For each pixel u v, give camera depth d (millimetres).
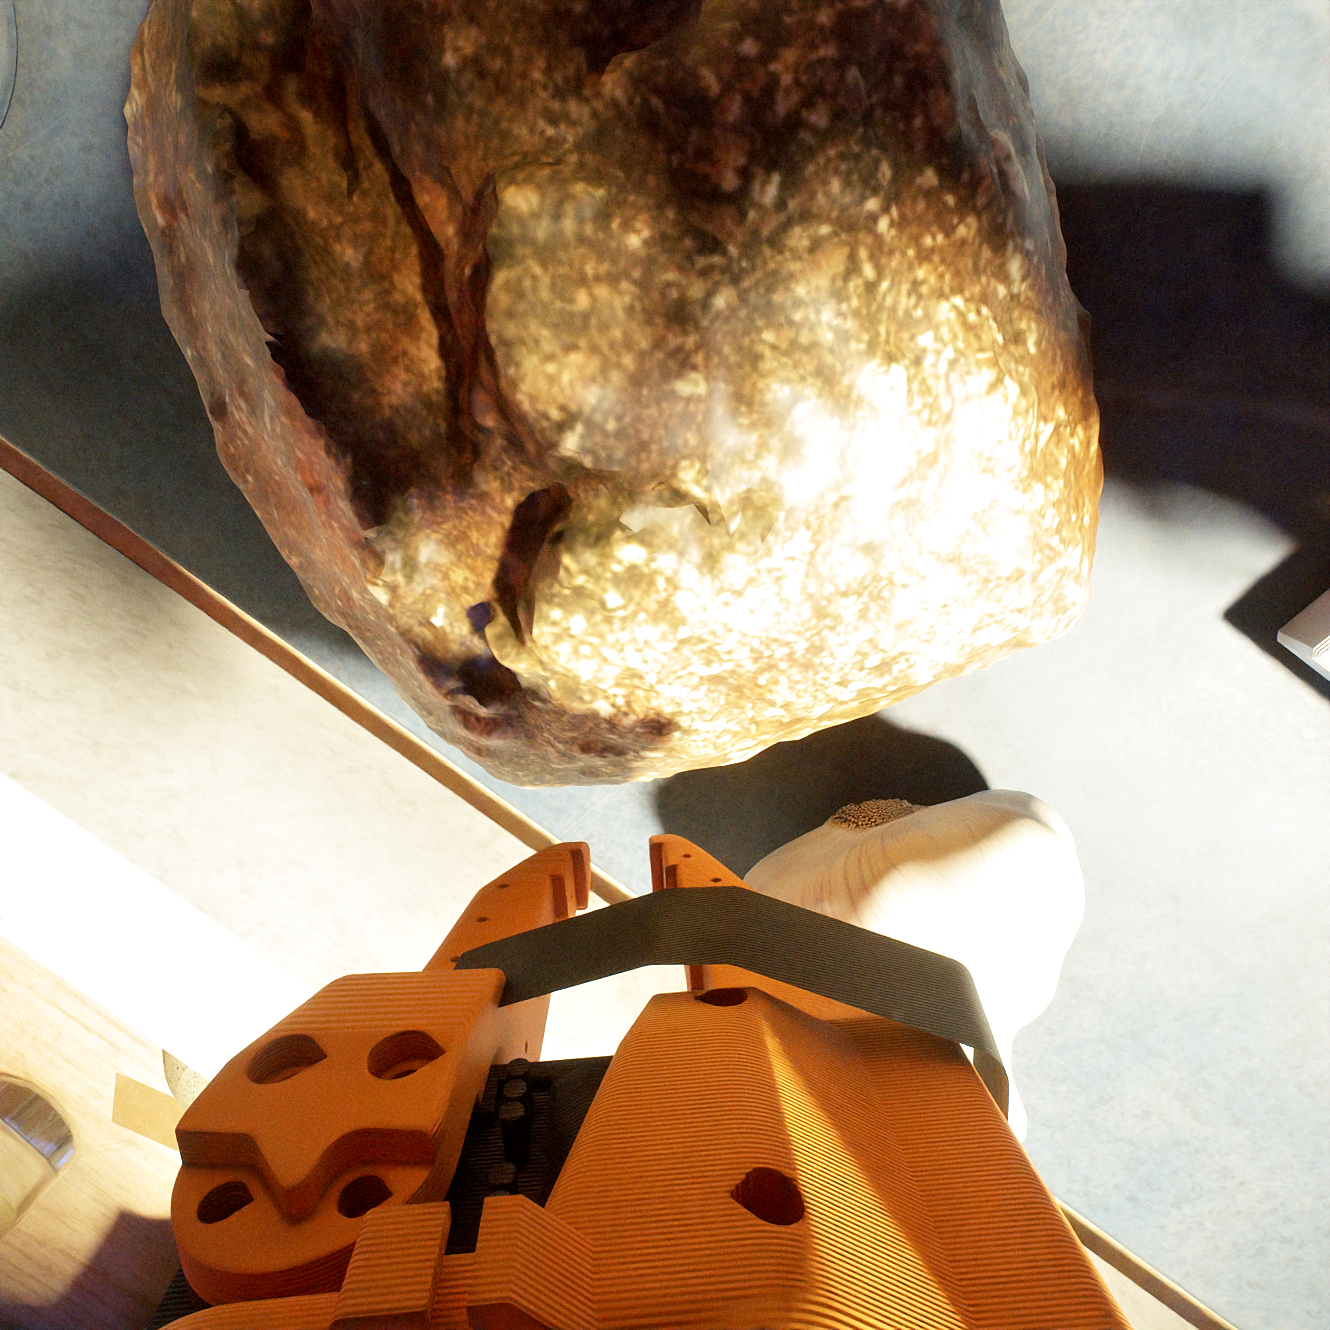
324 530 113
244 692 232
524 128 84
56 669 200
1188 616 165
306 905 188
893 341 93
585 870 134
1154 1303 254
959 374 97
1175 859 182
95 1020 358
